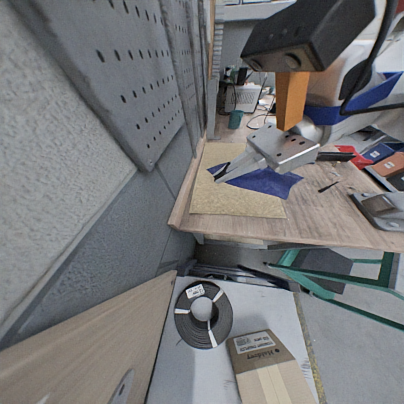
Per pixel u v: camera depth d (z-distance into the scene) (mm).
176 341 349
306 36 70
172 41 85
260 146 195
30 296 73
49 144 71
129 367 155
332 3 60
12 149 59
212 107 518
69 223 87
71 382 81
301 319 802
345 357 699
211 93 473
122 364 138
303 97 128
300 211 353
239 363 267
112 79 90
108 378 117
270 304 394
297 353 329
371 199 330
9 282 63
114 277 138
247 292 415
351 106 120
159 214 237
